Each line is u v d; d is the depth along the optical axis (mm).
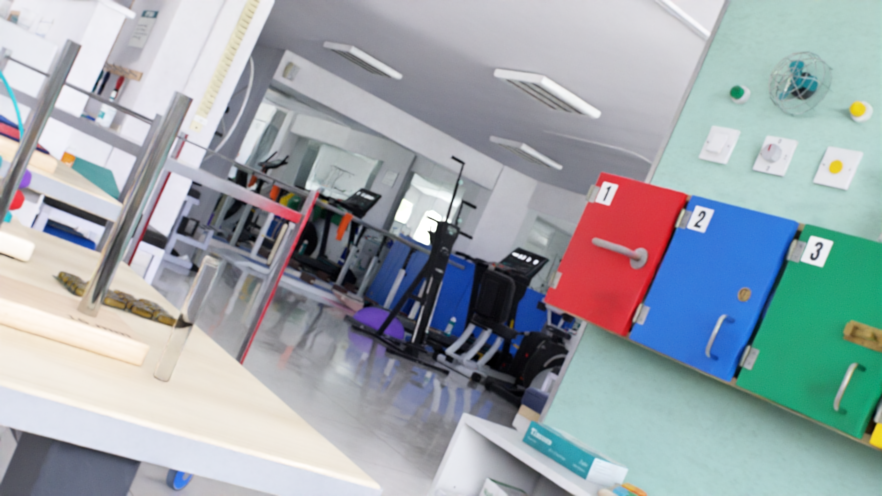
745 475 2048
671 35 5297
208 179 2470
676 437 2210
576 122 8716
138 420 619
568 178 12340
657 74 6143
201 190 12484
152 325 946
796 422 2002
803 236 1911
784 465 1989
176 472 2859
